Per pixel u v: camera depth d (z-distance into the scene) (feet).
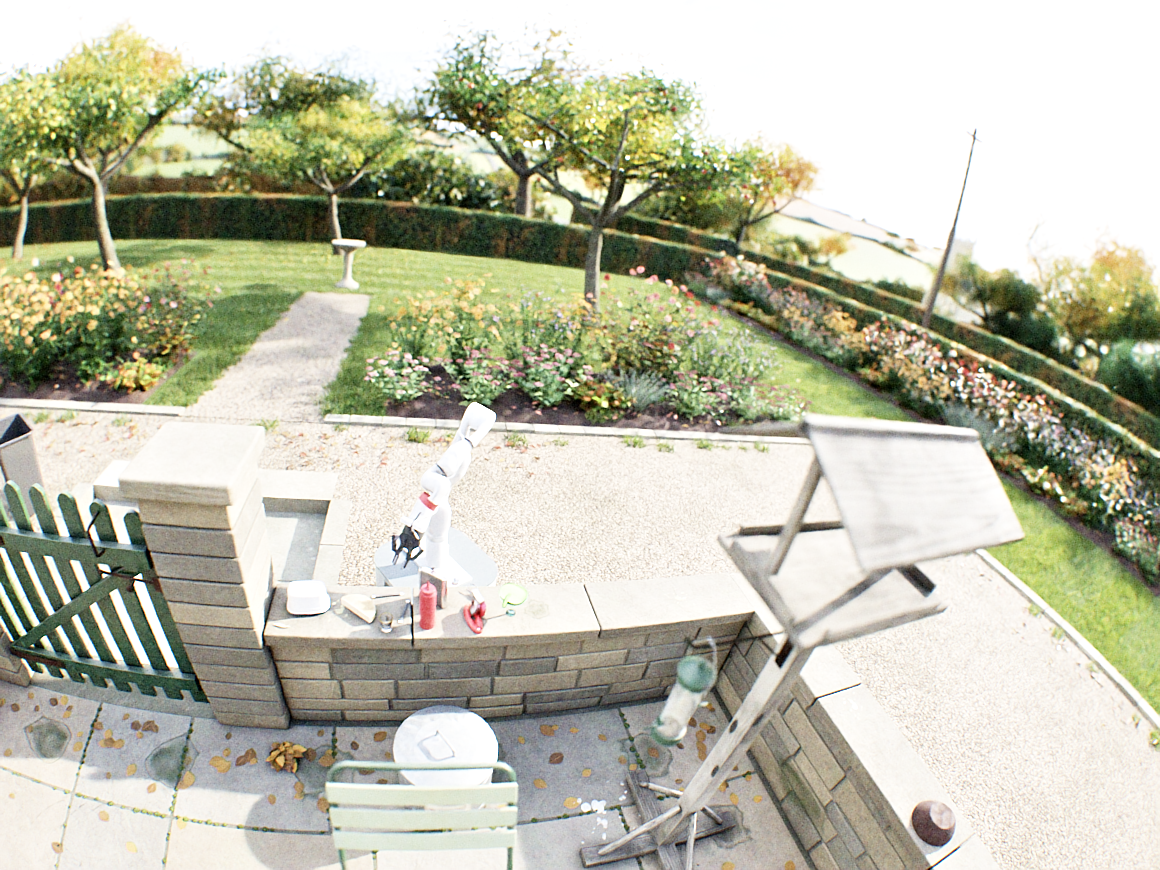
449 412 13.772
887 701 6.930
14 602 3.766
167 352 12.906
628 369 16.749
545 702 6.465
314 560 8.295
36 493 3.438
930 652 8.050
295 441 11.097
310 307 21.295
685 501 11.921
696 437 15.273
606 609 6.183
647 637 6.343
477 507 10.252
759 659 6.447
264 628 4.833
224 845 3.733
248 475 4.243
